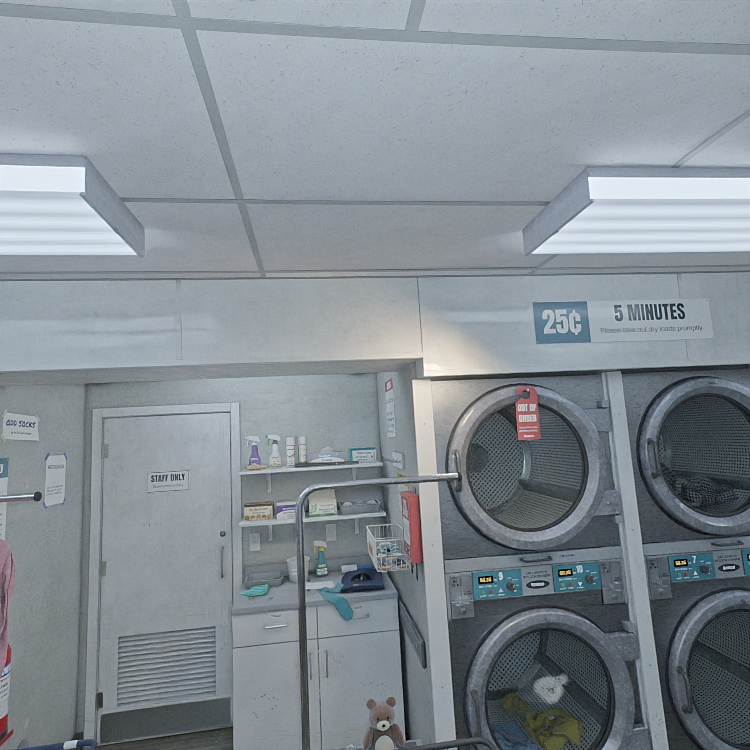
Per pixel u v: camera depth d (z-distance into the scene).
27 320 1.959
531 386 2.292
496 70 0.947
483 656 2.110
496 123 1.110
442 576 2.170
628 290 2.309
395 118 1.072
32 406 2.611
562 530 2.228
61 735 2.814
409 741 2.204
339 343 2.105
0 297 1.958
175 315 2.033
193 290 2.055
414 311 2.165
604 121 1.129
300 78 0.939
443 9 0.804
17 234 1.334
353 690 2.684
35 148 1.117
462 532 2.218
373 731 2.101
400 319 2.152
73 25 0.802
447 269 2.098
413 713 2.583
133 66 0.891
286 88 0.964
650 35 0.887
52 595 2.750
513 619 2.164
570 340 2.236
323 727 2.642
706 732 2.198
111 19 0.791
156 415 3.261
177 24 0.805
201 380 3.325
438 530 2.194
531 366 2.201
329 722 2.649
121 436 3.219
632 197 1.329
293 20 0.810
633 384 2.414
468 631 2.167
